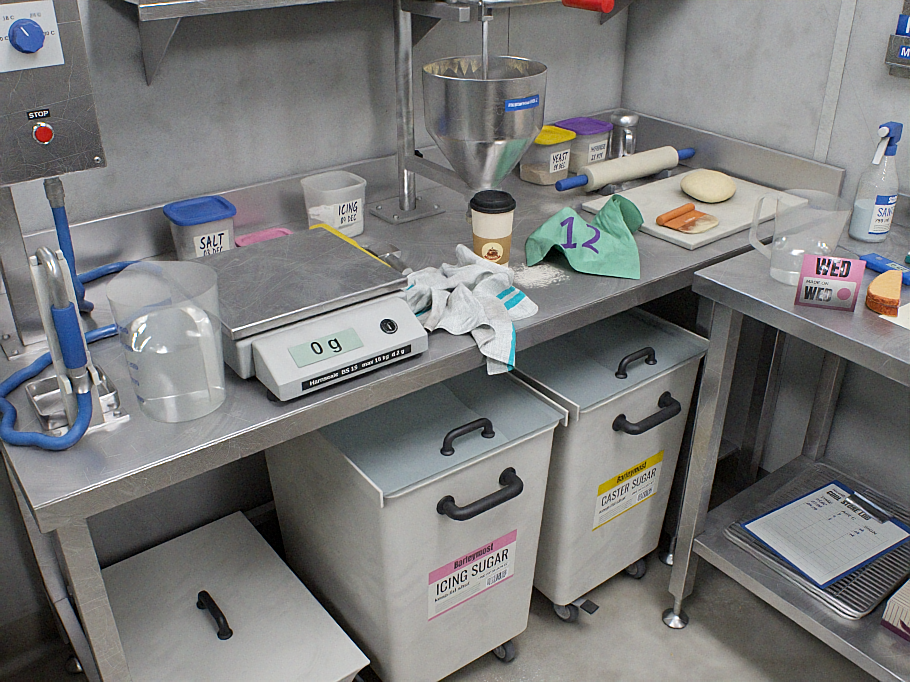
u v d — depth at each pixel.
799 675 1.890
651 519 2.030
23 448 1.152
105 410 1.221
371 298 1.385
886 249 1.712
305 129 1.844
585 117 2.229
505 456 1.568
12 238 1.313
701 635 1.996
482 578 1.694
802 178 1.991
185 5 1.331
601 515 1.869
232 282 1.385
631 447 1.827
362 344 1.302
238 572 1.812
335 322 1.314
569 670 1.910
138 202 1.686
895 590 1.733
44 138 1.167
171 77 1.629
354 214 1.788
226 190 1.778
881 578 1.764
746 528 1.866
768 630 2.006
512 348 1.426
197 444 1.162
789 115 1.987
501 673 1.904
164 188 1.707
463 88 1.496
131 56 1.569
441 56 1.980
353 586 1.710
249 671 1.584
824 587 1.708
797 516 1.897
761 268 1.626
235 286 1.372
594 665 1.922
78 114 1.189
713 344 1.670
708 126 2.181
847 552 1.793
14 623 1.875
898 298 1.428
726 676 1.891
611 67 2.321
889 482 2.055
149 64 1.565
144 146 1.650
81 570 1.150
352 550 1.641
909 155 1.786
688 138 2.224
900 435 1.995
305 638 1.655
